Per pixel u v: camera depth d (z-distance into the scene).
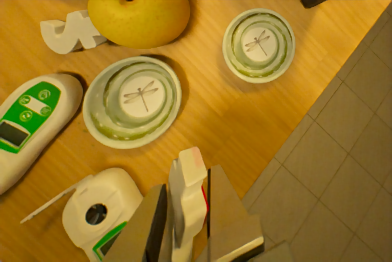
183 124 0.201
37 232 0.166
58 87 0.167
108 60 0.196
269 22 0.224
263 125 0.216
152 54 0.204
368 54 1.208
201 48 0.215
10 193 0.167
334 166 1.063
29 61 0.183
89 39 0.167
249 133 0.212
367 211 1.065
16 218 0.165
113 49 0.198
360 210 1.056
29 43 0.185
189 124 0.202
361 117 1.137
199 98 0.207
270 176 0.991
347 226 1.031
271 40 0.224
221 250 0.076
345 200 1.048
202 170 0.100
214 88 0.212
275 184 0.990
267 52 0.221
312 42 0.243
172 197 0.103
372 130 1.139
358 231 1.038
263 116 0.218
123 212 0.162
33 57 0.184
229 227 0.084
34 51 0.185
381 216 1.074
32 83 0.164
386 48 1.240
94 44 0.167
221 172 0.115
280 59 0.219
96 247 0.157
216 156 0.202
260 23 0.223
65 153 0.178
